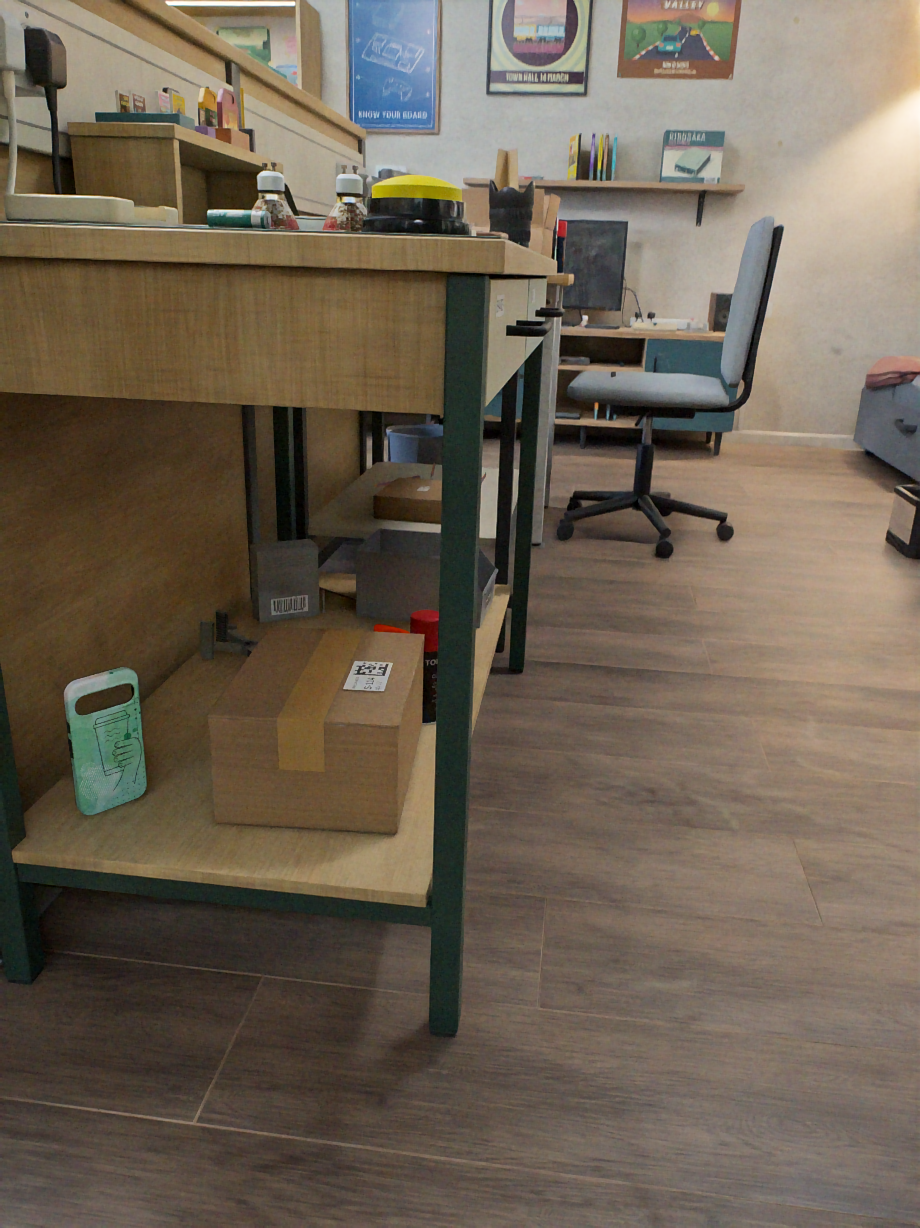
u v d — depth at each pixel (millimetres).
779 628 2132
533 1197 796
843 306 4323
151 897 1155
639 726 1641
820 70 4027
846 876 1244
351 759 972
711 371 4051
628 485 3552
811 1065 941
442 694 829
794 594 2369
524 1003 1008
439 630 809
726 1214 787
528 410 1674
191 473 1472
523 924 1131
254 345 755
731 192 4164
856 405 4459
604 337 4470
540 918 1142
